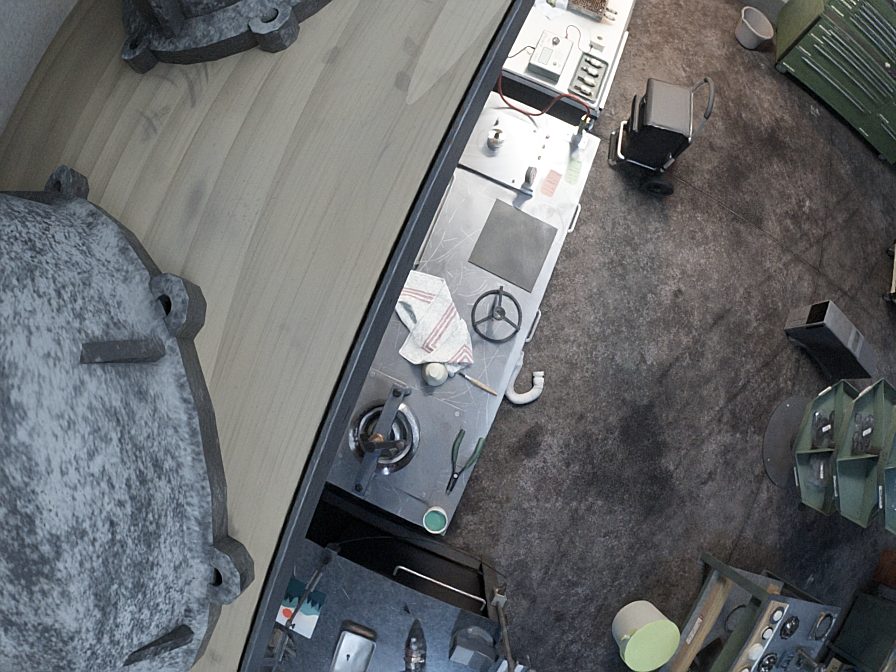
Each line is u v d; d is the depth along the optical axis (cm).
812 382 285.0
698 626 245.7
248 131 25.5
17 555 10.2
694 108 298.1
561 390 285.3
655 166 273.3
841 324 238.7
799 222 292.9
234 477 24.2
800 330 269.2
